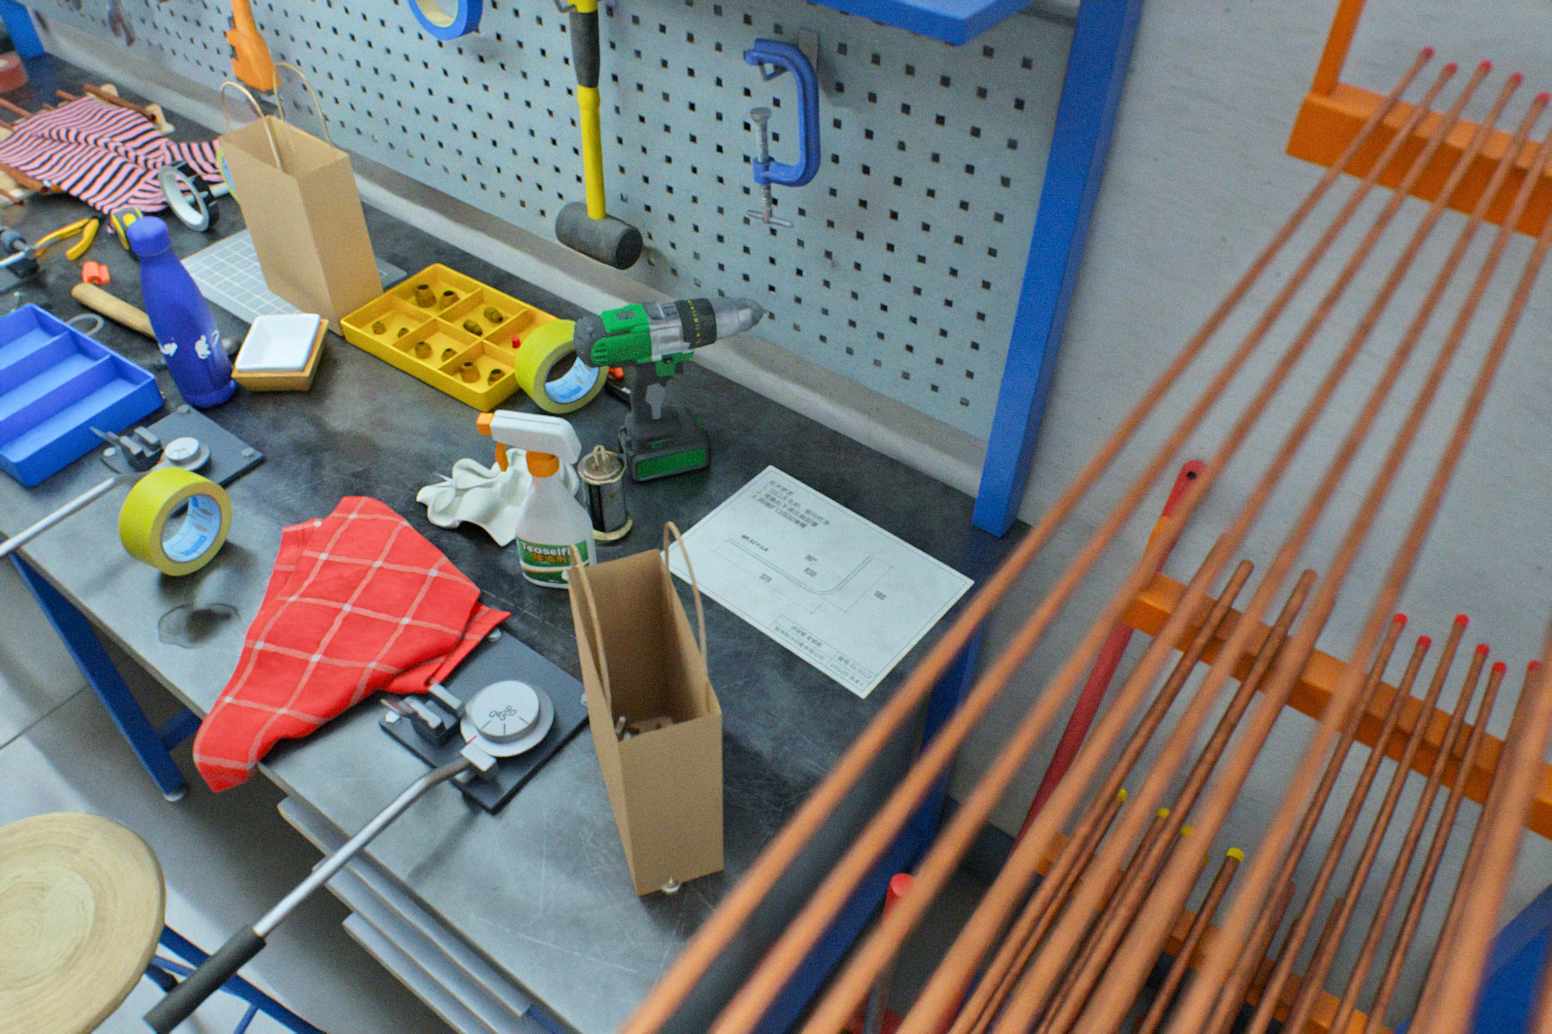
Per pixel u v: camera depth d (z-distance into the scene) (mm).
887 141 1121
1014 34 978
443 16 1360
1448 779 898
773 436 1451
